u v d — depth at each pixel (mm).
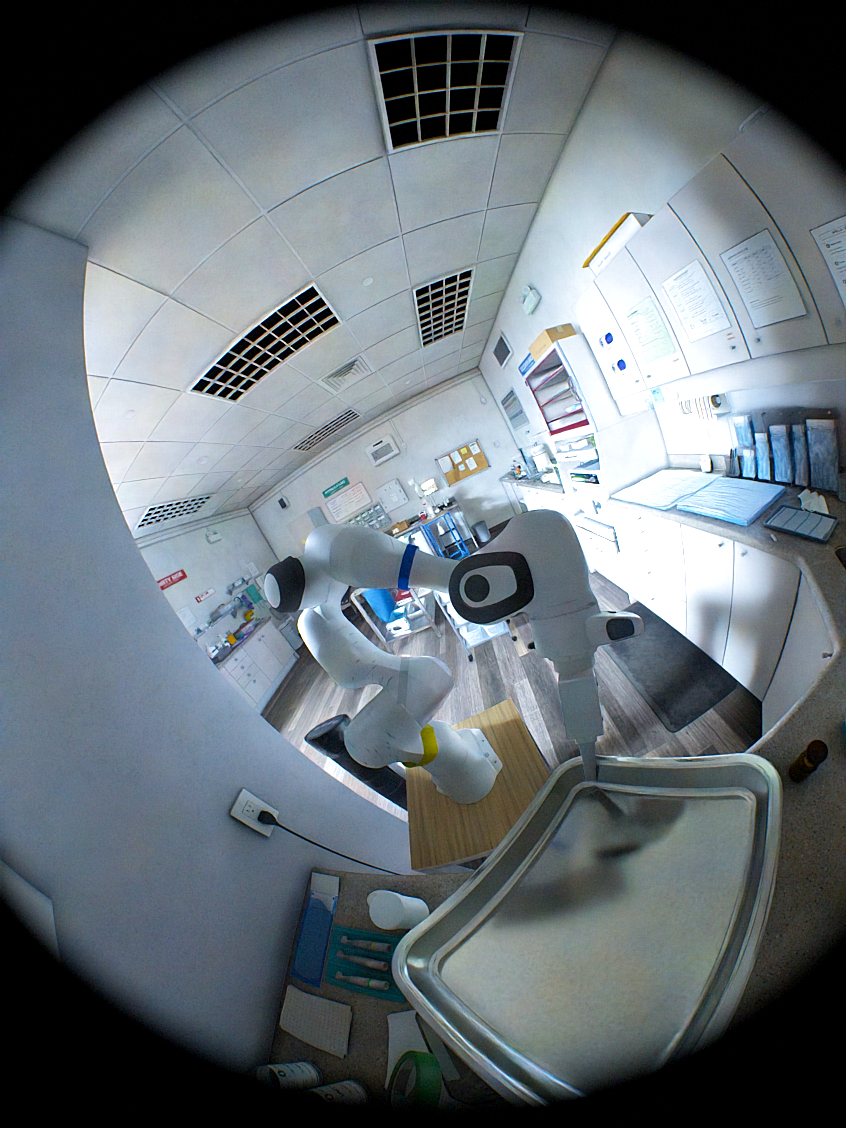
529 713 1457
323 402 2841
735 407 752
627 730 1026
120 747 189
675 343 692
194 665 423
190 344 905
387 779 805
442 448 4711
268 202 400
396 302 1652
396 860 555
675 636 1296
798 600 400
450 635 2708
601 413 1361
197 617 2986
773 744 181
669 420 1259
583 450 1601
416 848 408
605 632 248
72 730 121
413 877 302
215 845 223
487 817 433
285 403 2339
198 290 626
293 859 329
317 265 938
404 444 4675
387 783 790
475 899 136
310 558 451
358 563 398
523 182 630
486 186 660
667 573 1196
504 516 5115
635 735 977
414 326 2149
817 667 245
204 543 3594
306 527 4575
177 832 182
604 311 931
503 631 2108
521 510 4453
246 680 2858
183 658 404
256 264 708
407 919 190
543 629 278
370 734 377
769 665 556
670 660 1190
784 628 477
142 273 317
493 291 1946
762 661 596
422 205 746
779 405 506
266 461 3486
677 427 1223
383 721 394
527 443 4113
